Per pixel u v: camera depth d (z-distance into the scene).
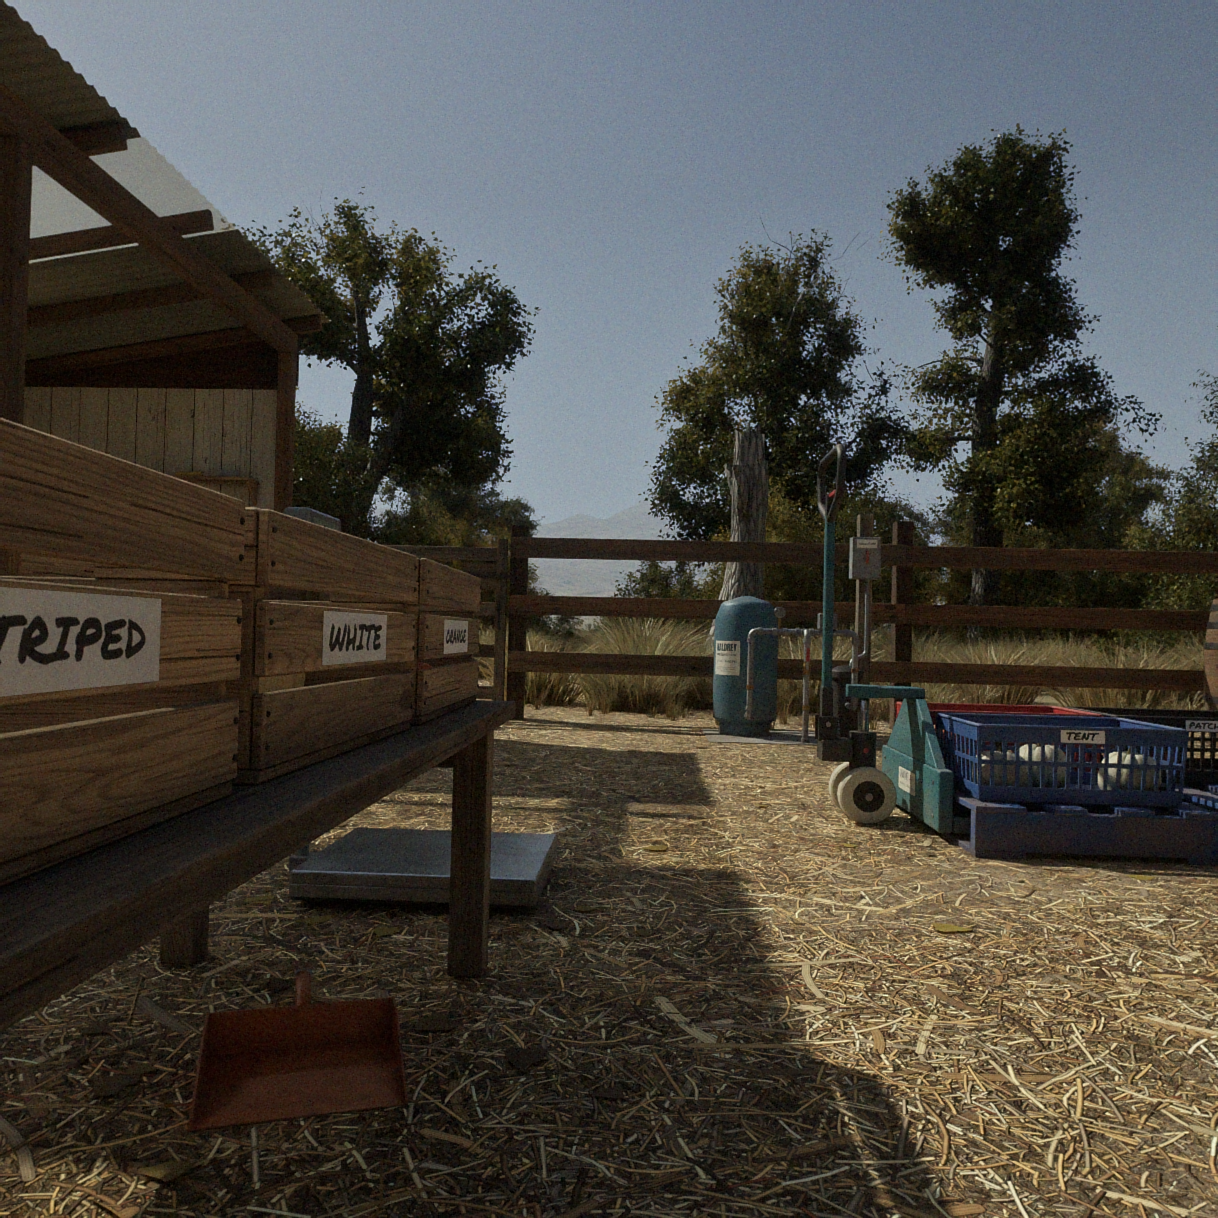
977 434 30.846
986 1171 1.067
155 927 0.473
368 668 1.194
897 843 2.779
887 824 3.062
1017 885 2.330
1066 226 30.259
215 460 6.272
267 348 6.275
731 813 3.185
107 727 0.533
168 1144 1.081
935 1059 1.349
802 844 2.734
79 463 0.500
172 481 0.601
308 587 0.846
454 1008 1.489
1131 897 2.245
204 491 0.646
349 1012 1.353
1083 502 27.340
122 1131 1.106
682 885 2.254
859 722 3.138
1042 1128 1.164
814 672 6.285
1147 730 2.665
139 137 4.015
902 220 30.577
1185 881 2.412
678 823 2.994
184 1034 1.371
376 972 1.636
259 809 0.663
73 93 3.674
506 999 1.530
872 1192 1.021
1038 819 2.619
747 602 5.637
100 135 3.888
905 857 2.602
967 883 2.338
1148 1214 0.993
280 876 2.246
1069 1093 1.257
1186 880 2.422
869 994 1.590
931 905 2.135
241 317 5.504
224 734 0.687
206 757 0.658
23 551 0.459
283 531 0.788
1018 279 30.668
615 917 1.987
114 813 0.542
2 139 3.496
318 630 0.872
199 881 0.519
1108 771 2.744
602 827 2.904
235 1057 1.295
